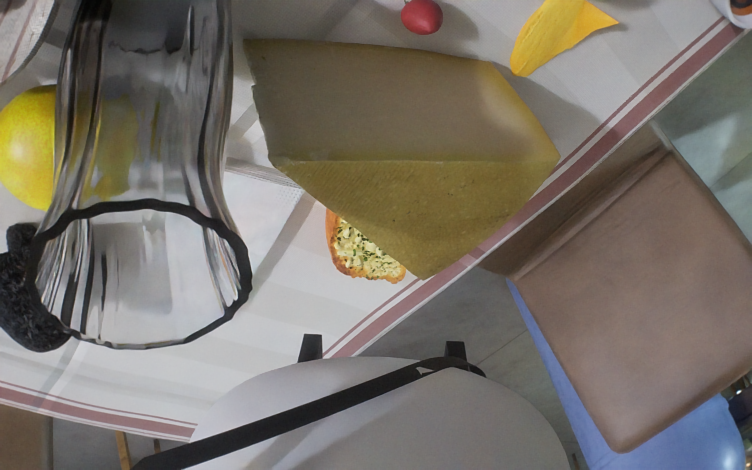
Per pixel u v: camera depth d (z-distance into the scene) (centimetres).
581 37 37.4
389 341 213.9
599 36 38.5
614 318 103.7
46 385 53.1
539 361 265.0
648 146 96.6
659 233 98.8
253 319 53.3
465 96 33.3
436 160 28.4
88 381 54.4
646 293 100.3
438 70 34.7
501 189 31.5
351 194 28.5
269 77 29.9
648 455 137.4
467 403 9.5
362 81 31.7
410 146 28.6
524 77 39.9
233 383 61.2
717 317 91.5
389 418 8.9
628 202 102.6
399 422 8.8
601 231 106.0
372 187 28.5
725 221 90.3
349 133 28.2
